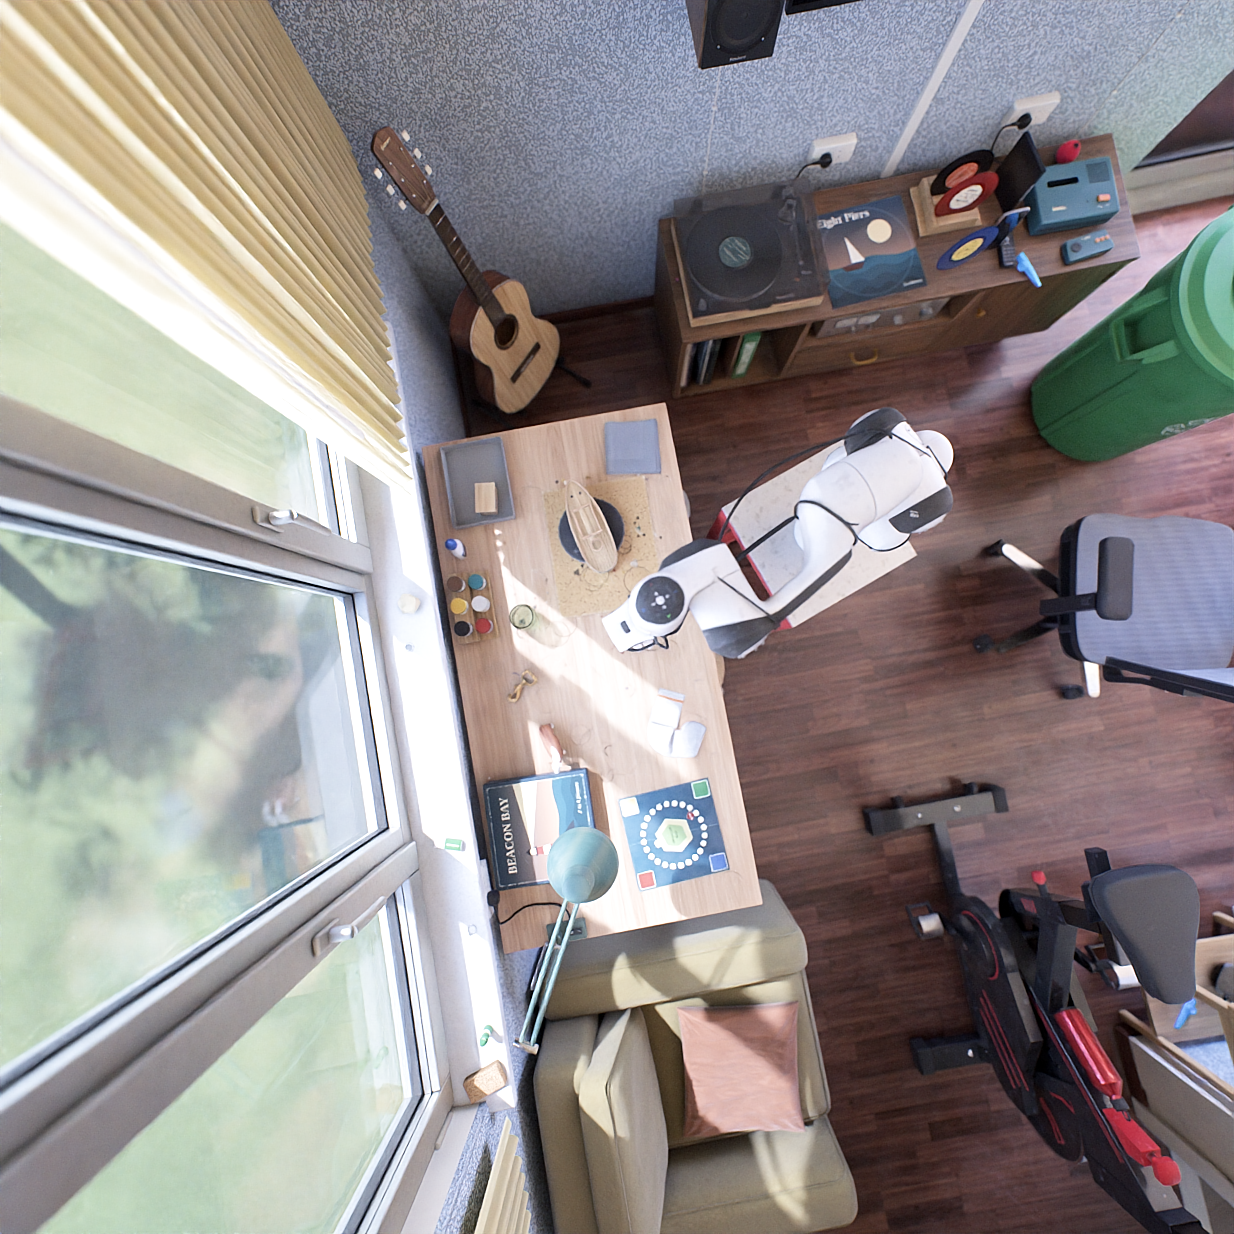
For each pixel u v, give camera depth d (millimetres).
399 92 1449
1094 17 1613
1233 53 1820
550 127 1605
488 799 1539
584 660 1627
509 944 1570
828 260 1919
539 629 1633
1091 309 2485
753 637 855
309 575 1126
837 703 2363
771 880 2311
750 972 1710
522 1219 1218
